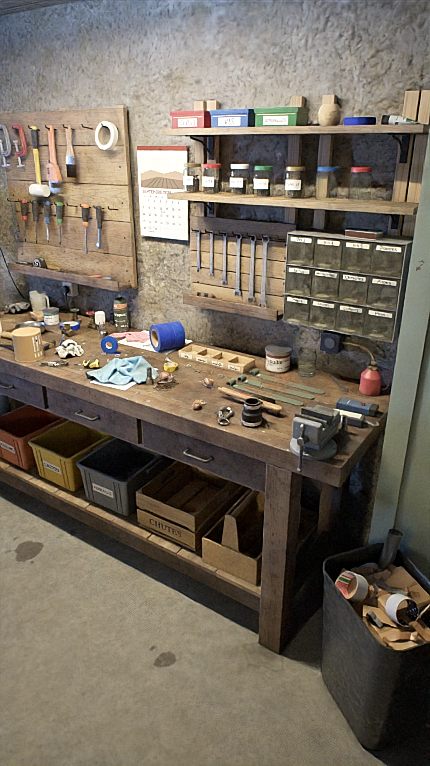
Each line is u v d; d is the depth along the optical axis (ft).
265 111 5.870
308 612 7.137
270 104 6.454
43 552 8.191
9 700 6.007
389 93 5.700
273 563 6.047
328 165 6.209
